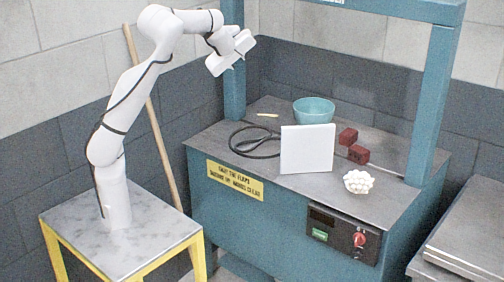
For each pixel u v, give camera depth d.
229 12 1.990
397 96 2.058
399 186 1.789
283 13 2.250
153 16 1.236
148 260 1.449
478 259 1.460
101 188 1.497
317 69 2.258
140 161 2.014
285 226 1.917
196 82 2.136
